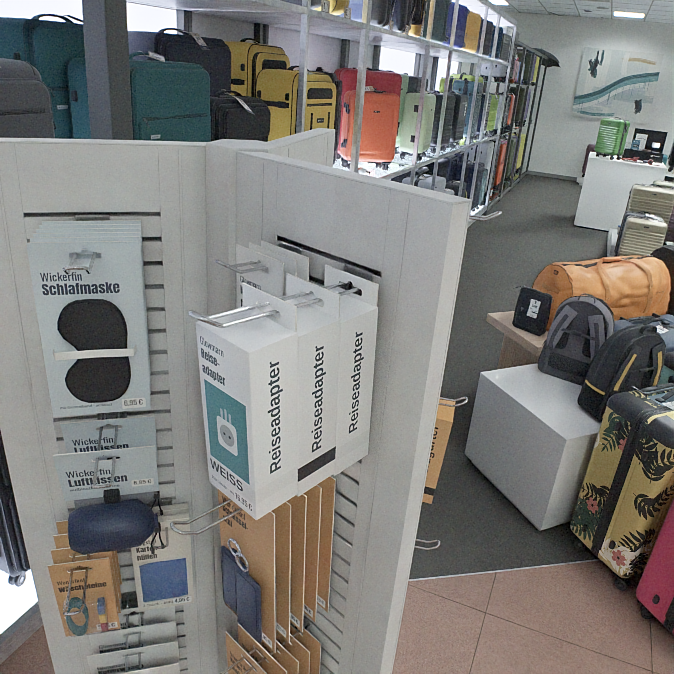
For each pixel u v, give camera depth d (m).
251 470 0.538
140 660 0.892
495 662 2.005
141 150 0.709
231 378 0.512
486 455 2.890
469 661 2.002
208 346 0.523
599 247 7.440
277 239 0.728
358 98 3.356
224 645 1.075
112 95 1.316
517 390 2.727
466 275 5.940
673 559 2.015
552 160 12.663
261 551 0.686
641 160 8.262
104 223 0.720
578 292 3.130
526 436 2.602
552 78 12.093
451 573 2.366
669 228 6.410
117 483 0.764
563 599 2.278
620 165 7.885
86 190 0.710
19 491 0.852
